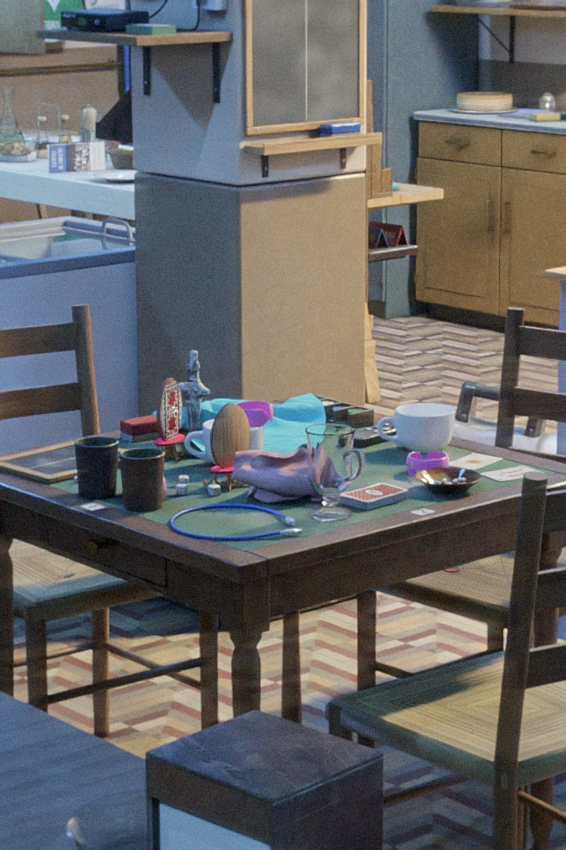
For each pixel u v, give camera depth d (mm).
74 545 3599
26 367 5180
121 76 9912
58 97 9708
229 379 5083
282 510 3485
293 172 5053
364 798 1221
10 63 9514
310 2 4989
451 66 9043
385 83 8823
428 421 3801
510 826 3206
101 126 5322
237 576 3199
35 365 5196
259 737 1250
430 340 8618
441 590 4012
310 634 5169
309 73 5023
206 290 5097
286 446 3839
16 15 9194
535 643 3768
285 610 3338
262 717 1280
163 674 4156
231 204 4978
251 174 4971
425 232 8951
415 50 8894
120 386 5374
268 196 5015
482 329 8835
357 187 5192
